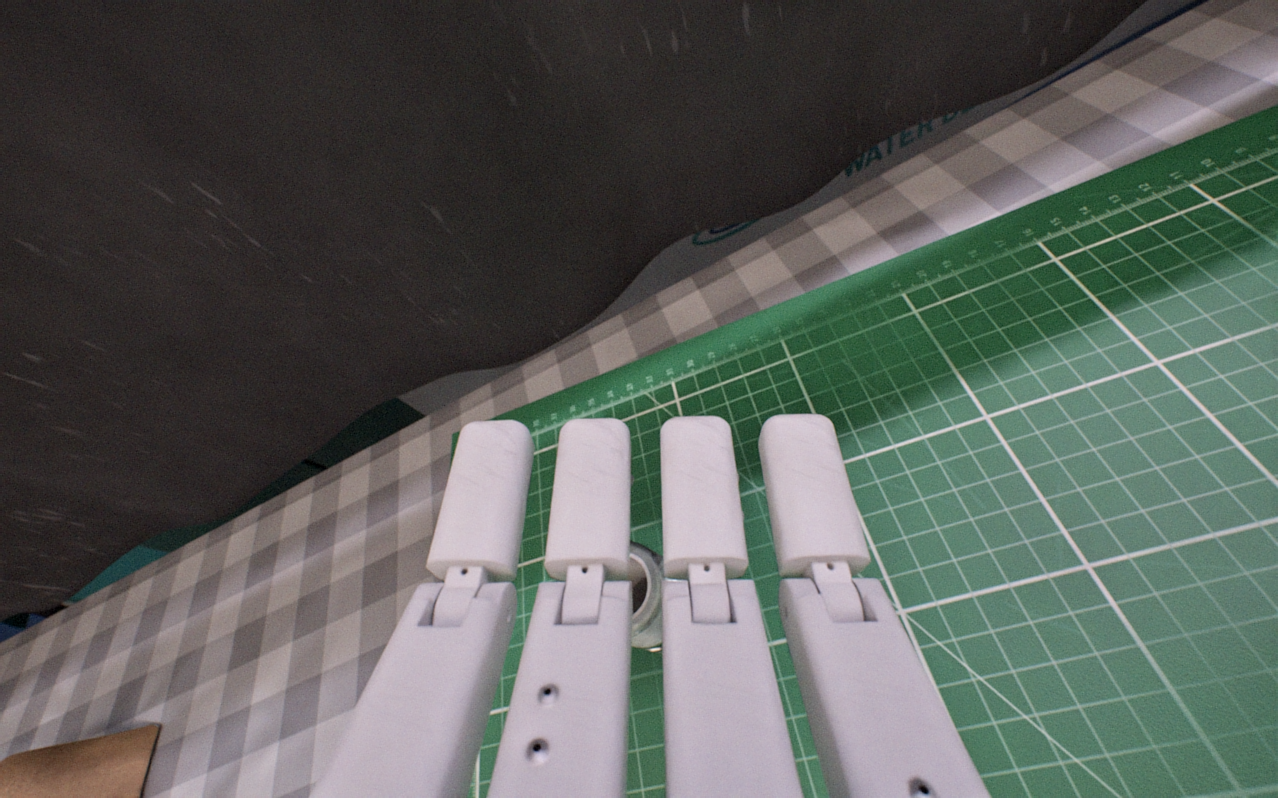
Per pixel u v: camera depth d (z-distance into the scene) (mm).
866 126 241
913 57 221
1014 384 169
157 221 191
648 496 200
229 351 246
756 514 180
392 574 234
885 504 166
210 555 293
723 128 218
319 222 195
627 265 263
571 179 219
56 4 135
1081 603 135
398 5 155
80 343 215
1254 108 187
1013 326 179
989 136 228
